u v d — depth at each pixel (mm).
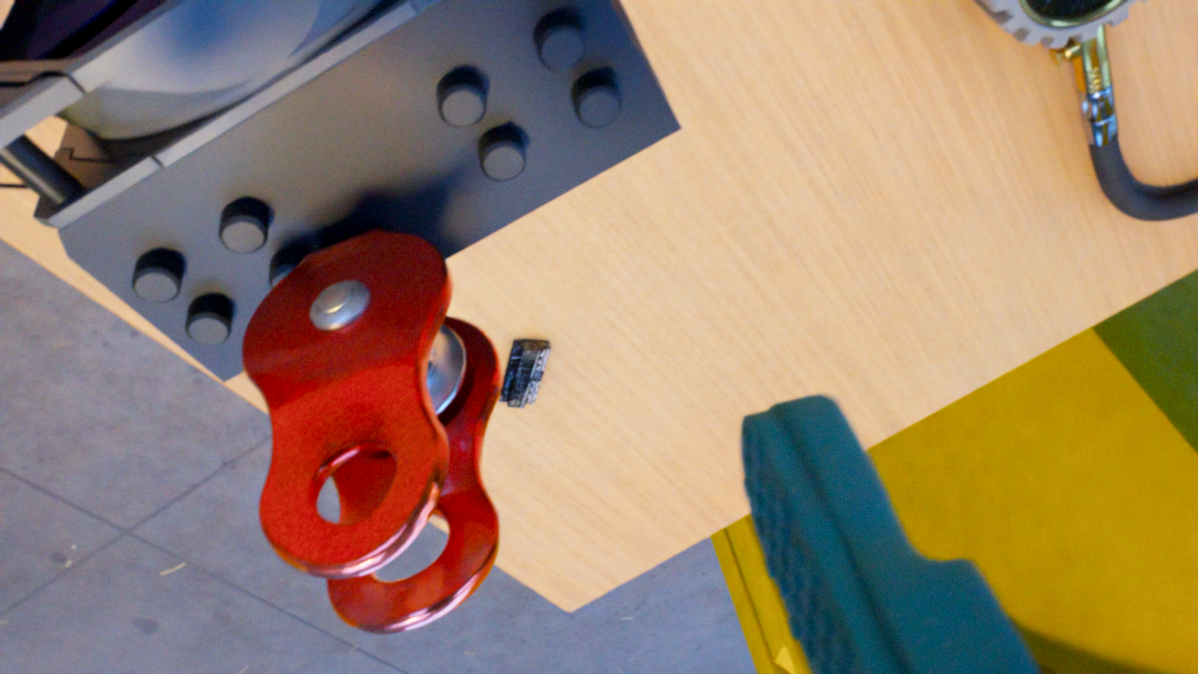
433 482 163
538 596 2080
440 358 208
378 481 199
